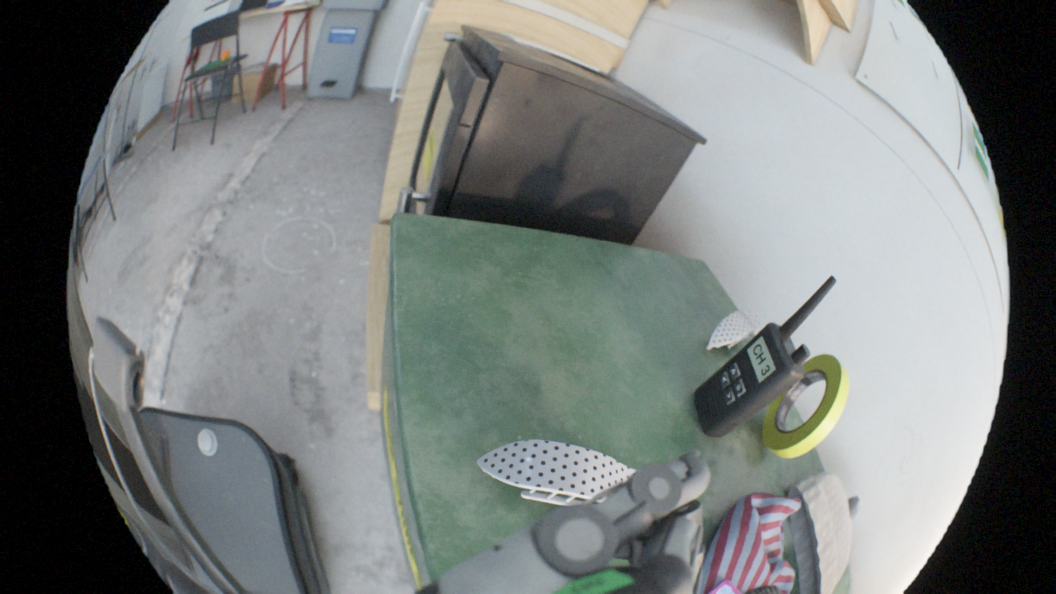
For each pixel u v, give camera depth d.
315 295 0.885
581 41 0.821
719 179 0.627
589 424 0.260
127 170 0.576
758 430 0.327
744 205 0.576
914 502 0.142
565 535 0.075
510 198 0.519
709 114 0.634
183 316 0.591
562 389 0.274
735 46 0.532
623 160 0.519
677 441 0.278
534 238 0.408
